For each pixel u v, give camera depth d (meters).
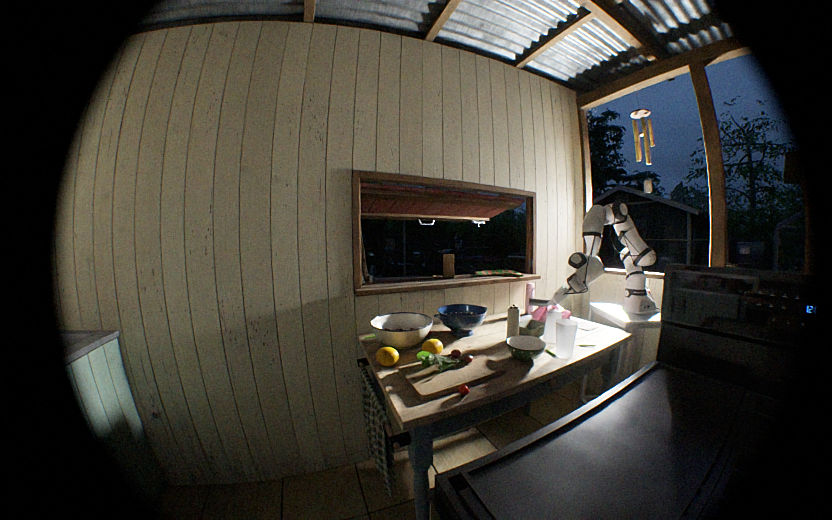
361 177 1.157
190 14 0.684
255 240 0.981
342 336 1.167
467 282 1.393
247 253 0.969
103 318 0.677
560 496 0.224
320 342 1.123
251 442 0.983
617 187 6.405
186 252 0.855
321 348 1.126
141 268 0.765
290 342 1.064
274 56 0.928
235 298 0.955
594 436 0.314
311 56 1.001
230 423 0.942
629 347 1.578
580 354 0.913
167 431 0.799
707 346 0.440
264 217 0.991
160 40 0.666
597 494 0.215
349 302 1.174
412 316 1.202
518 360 0.901
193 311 0.876
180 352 0.849
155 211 0.781
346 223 1.146
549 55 1.427
